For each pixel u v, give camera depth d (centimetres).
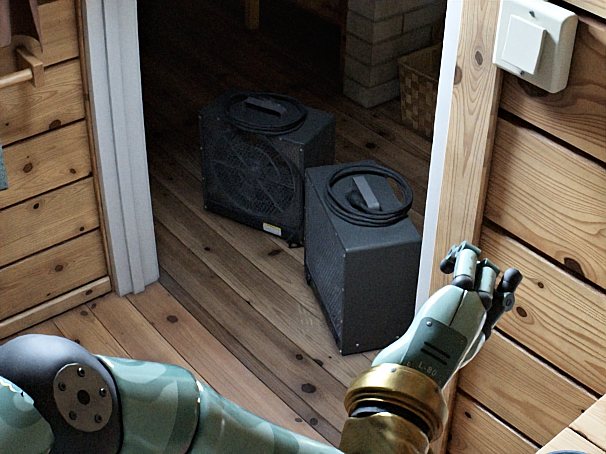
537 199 94.5
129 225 187.9
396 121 279.1
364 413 56.3
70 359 34.8
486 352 107.8
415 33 285.7
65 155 174.4
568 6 85.8
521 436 108.4
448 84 98.0
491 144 96.0
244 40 318.1
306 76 298.9
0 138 150.4
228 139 227.2
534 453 107.3
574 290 94.5
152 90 280.0
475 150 97.1
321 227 190.6
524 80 91.0
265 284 206.0
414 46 287.9
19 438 30.8
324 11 300.9
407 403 52.2
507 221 98.6
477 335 58.8
